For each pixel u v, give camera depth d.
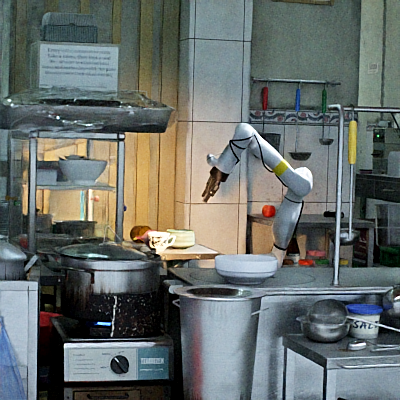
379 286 2.994
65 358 2.893
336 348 2.719
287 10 5.591
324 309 2.818
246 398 2.720
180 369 3.100
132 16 5.394
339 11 5.672
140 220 5.462
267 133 5.585
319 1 5.620
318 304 2.836
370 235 5.233
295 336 2.869
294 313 2.948
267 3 5.557
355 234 3.104
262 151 4.377
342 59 5.696
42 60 4.264
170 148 5.480
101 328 2.950
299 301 2.942
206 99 5.324
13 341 2.846
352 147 3.070
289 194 4.516
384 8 9.346
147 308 2.990
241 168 5.400
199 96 5.313
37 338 2.869
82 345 2.909
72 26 4.313
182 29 5.394
